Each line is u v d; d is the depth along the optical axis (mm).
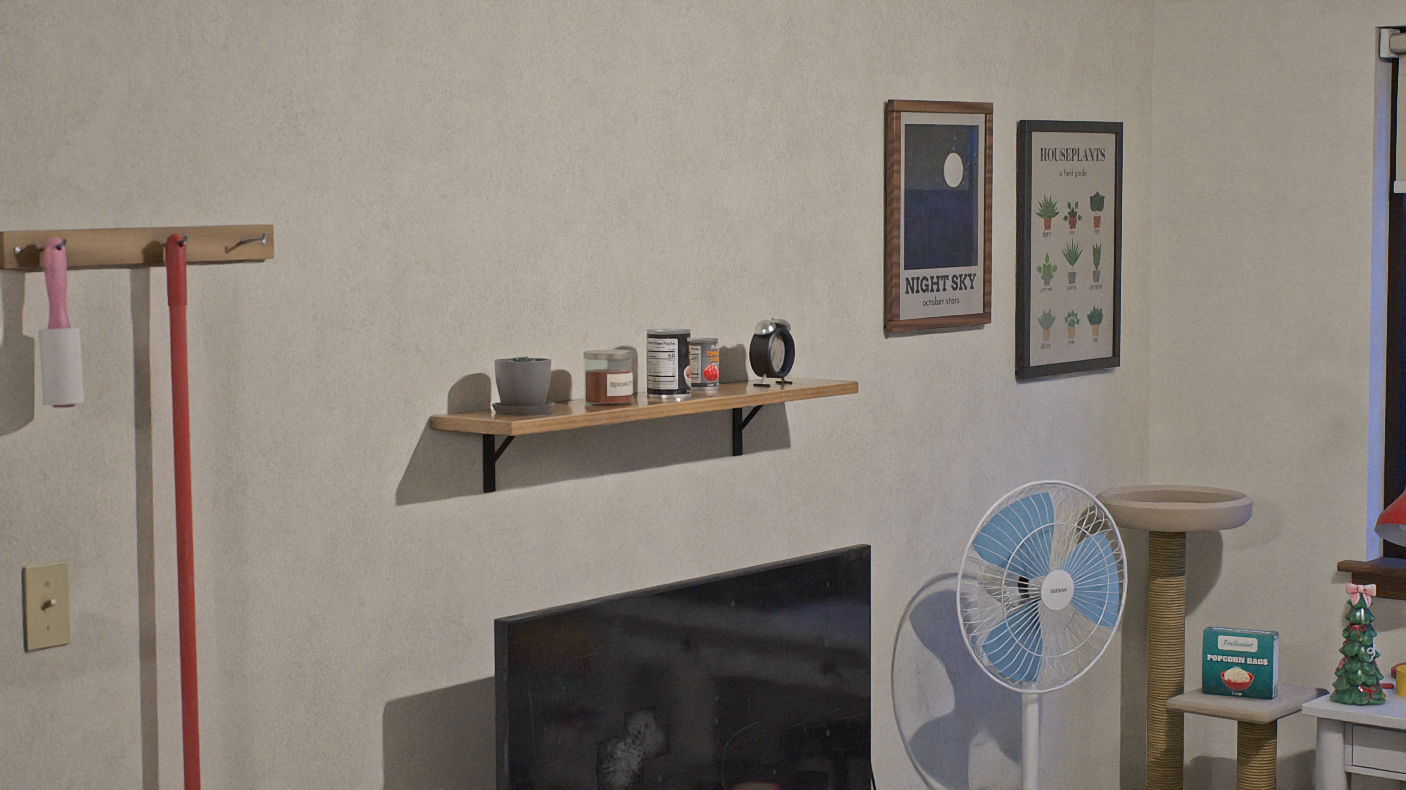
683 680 4055
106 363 3355
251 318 3548
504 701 3730
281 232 3583
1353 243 5249
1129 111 5457
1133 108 5470
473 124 3876
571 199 4061
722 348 4388
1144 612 5626
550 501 4059
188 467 3403
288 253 3595
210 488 3506
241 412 3542
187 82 3437
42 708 3303
